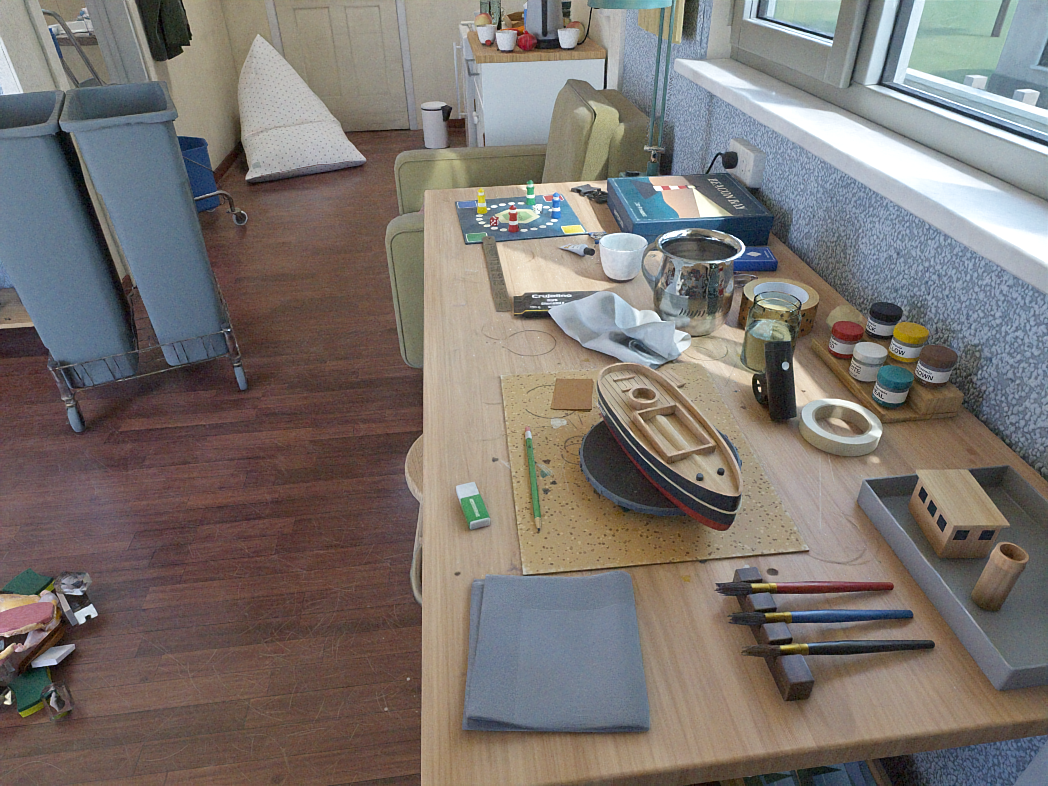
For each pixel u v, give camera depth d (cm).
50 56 246.4
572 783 51.5
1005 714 55.2
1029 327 80.6
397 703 136.9
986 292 86.8
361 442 205.8
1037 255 72.6
